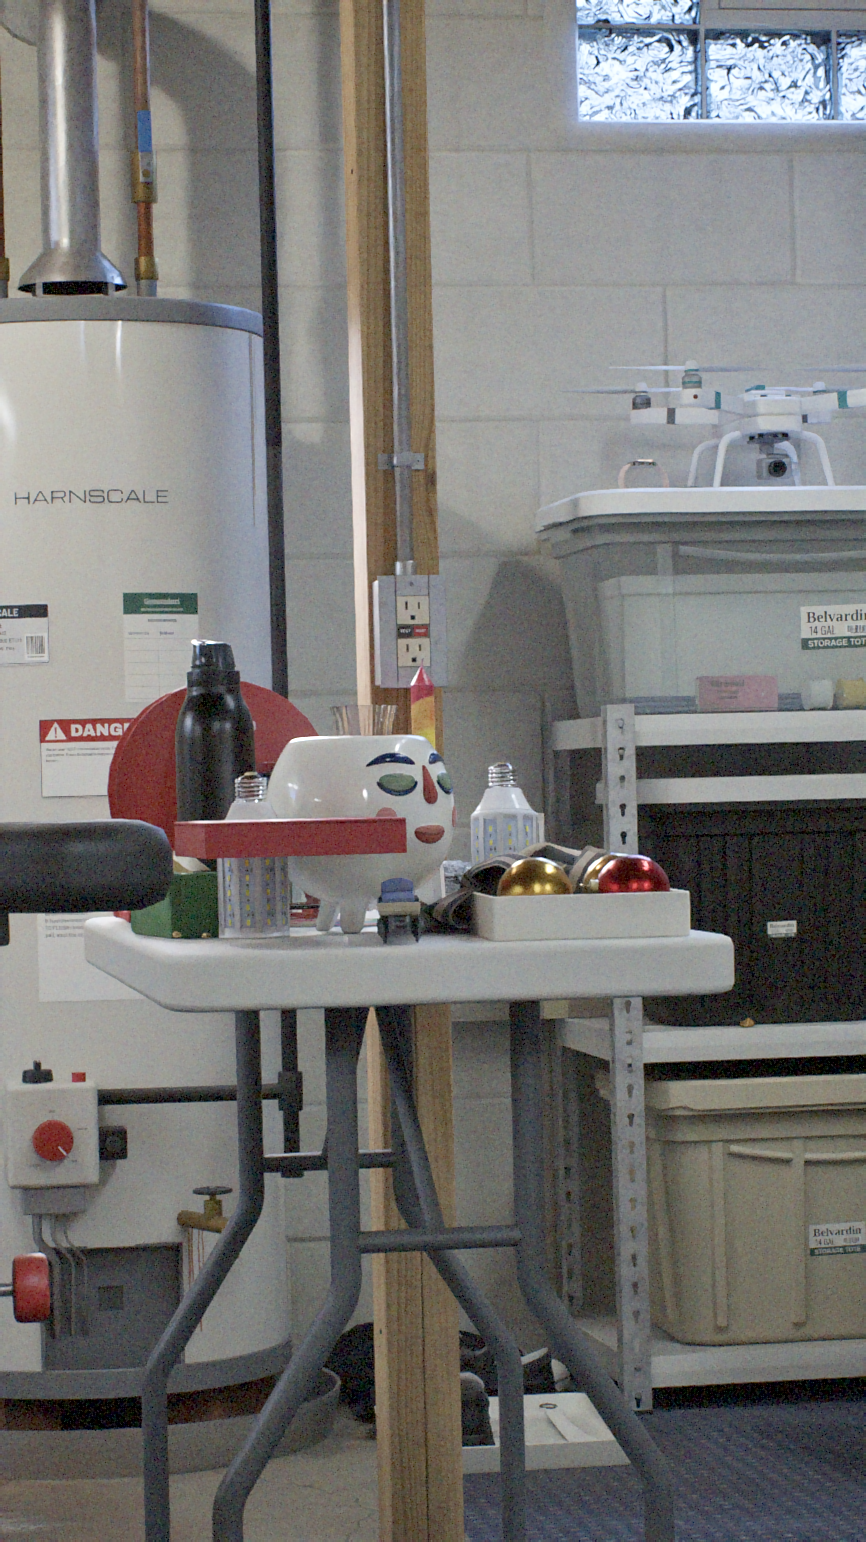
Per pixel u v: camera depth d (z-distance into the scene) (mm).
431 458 3759
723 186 5458
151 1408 3513
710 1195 5010
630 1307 4941
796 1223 5026
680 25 5525
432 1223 2928
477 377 5395
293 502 5349
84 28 4892
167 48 5324
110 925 3406
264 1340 4799
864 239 5493
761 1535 4139
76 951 4660
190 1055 4706
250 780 3029
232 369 4788
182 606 4710
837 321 5485
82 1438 4592
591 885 2881
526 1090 2923
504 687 5399
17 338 4669
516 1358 3572
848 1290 5054
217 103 5335
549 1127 5404
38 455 4664
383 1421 3780
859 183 5492
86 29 4894
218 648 3323
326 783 3045
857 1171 5042
